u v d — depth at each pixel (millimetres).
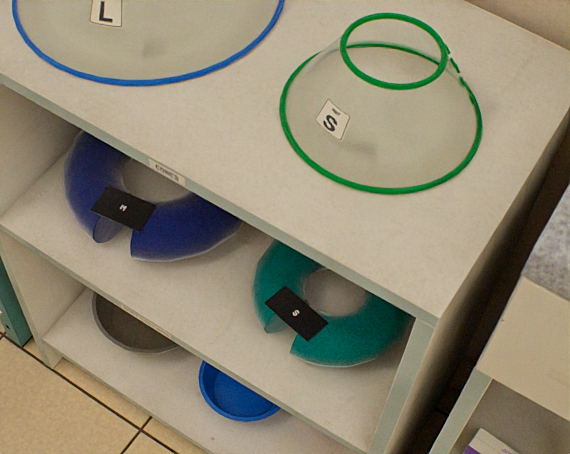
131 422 1455
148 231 1063
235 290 1097
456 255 735
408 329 1078
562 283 586
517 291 622
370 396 1027
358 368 1046
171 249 1071
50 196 1163
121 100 812
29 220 1140
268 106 815
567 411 695
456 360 1292
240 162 778
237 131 797
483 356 707
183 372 1390
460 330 1013
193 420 1346
